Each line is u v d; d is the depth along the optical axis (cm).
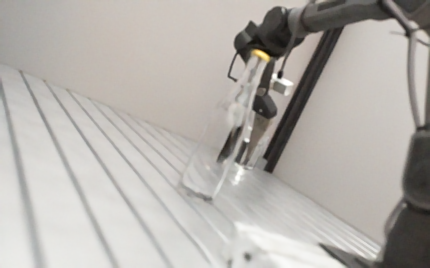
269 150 157.5
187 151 115.1
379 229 117.1
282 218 87.1
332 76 150.3
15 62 117.0
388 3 61.5
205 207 67.2
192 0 132.6
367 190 123.9
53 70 121.4
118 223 44.8
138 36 128.6
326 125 144.7
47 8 116.9
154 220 50.7
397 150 120.8
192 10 133.4
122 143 85.5
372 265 55.4
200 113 143.7
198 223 57.5
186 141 134.4
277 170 156.1
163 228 49.5
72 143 67.7
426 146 52.8
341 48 151.6
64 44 120.8
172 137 128.3
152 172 73.4
